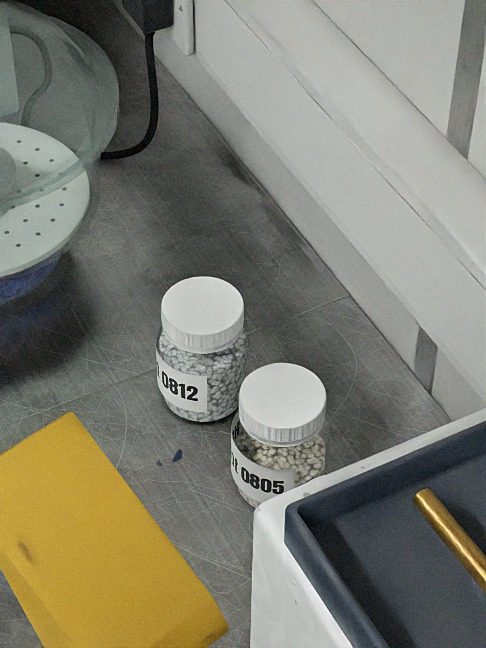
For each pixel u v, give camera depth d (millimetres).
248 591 996
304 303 1185
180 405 1081
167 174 1293
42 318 1170
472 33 897
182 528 1031
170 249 1227
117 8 1467
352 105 992
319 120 1017
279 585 526
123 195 1273
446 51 935
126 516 923
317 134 1028
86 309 1178
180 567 917
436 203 924
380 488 517
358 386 1124
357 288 1180
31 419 1098
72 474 926
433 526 502
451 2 910
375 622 488
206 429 1093
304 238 1244
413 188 934
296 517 497
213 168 1299
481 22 884
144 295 1189
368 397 1117
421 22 951
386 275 1007
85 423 1096
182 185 1283
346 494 509
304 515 505
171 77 1389
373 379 1129
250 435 990
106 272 1207
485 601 494
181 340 1037
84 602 891
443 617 489
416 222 938
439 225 915
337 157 1011
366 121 980
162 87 1379
